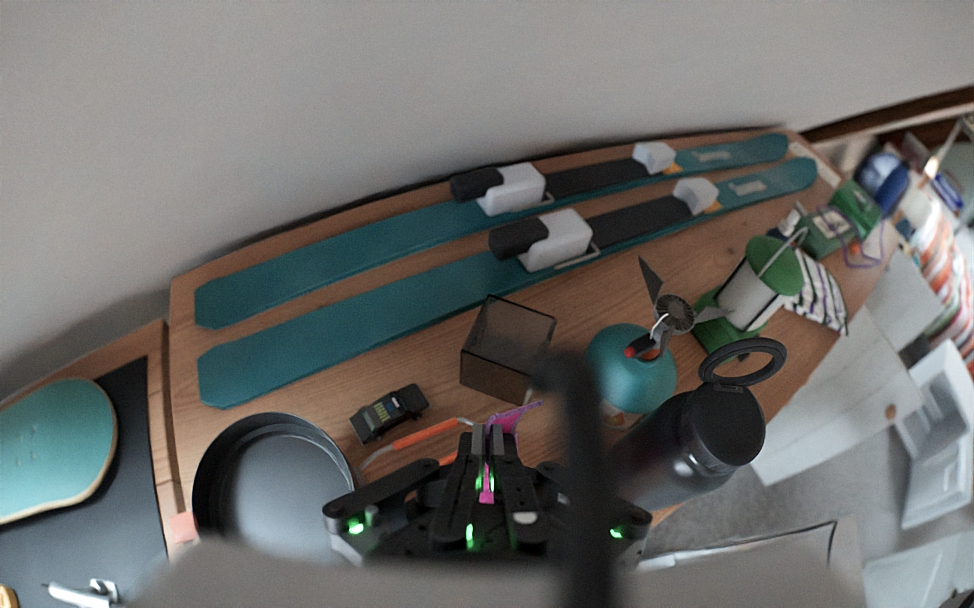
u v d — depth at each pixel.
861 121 1.067
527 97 0.433
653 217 0.605
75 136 0.138
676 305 0.323
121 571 0.275
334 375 0.435
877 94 0.696
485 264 0.529
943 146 1.859
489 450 0.199
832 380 0.746
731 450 0.193
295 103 0.266
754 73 0.481
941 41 0.225
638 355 0.345
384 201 0.609
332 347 0.446
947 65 0.330
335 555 0.125
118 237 0.308
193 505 0.232
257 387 0.409
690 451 0.210
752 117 0.875
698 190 0.615
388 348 0.461
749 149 0.867
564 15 0.259
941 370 0.920
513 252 0.484
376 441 0.397
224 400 0.390
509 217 0.590
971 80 0.389
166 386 0.447
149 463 0.368
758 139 0.907
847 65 0.438
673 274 0.568
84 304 0.418
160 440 0.392
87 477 0.304
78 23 0.073
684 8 0.265
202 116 0.216
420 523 0.126
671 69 0.429
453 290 0.502
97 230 0.263
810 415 0.832
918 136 2.123
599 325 0.503
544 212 0.619
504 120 0.497
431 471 0.159
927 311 0.757
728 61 0.418
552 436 0.415
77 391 0.359
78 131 0.137
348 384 0.431
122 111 0.154
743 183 0.741
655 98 0.555
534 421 0.424
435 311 0.482
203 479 0.254
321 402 0.415
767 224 0.683
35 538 0.240
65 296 0.341
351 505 0.130
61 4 0.055
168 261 0.481
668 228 0.607
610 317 0.511
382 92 0.310
